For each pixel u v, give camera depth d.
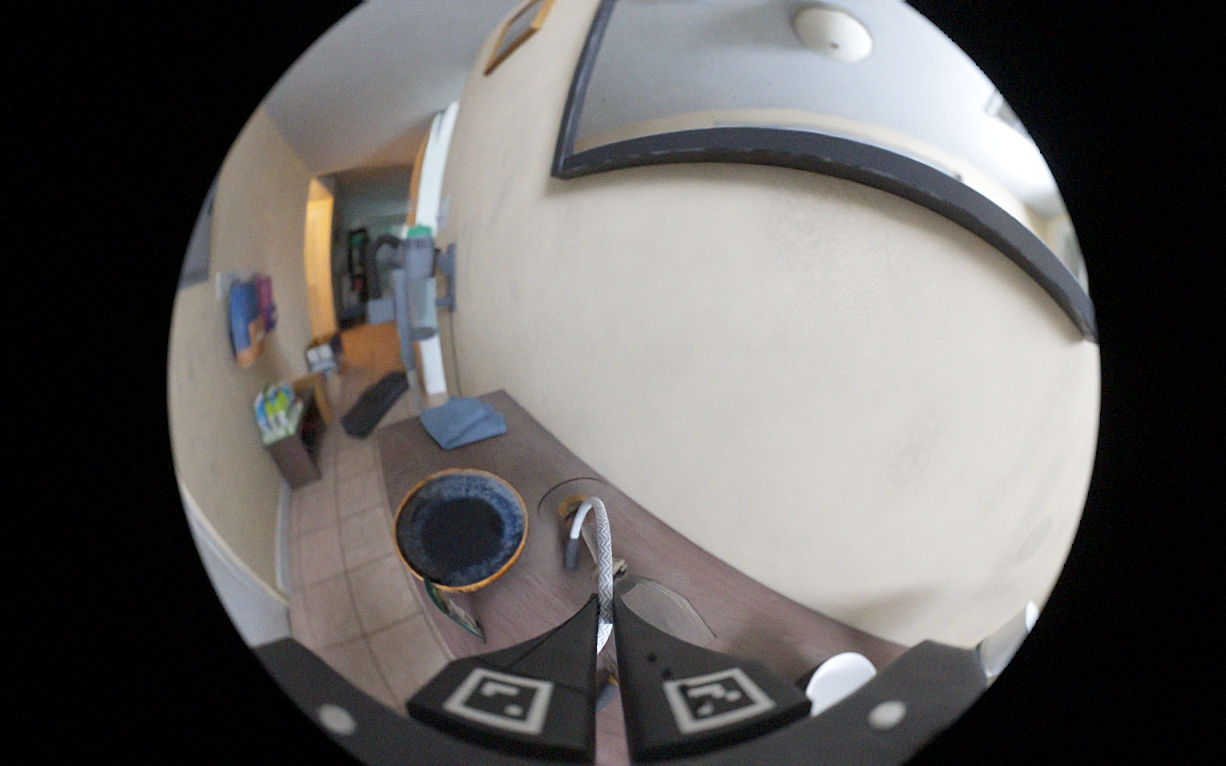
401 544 0.163
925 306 0.095
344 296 2.754
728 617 0.184
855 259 0.121
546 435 0.403
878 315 0.120
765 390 0.187
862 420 0.141
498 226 0.391
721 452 0.226
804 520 0.183
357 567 0.514
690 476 0.255
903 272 0.100
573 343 0.321
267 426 0.414
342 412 1.232
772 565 0.211
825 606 0.172
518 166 0.318
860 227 0.111
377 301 0.467
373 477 0.935
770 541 0.209
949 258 0.072
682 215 0.191
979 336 0.067
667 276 0.217
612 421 0.310
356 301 2.999
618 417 0.301
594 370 0.308
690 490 0.259
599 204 0.240
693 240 0.192
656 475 0.286
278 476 0.460
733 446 0.216
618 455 0.320
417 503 0.214
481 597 0.168
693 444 0.243
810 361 0.160
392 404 1.468
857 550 0.150
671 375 0.241
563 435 0.394
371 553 0.605
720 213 0.171
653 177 0.194
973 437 0.077
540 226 0.312
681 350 0.227
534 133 0.276
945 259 0.075
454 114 0.857
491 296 0.459
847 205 0.111
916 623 0.089
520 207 0.334
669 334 0.231
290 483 0.536
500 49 0.261
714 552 0.258
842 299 0.135
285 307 0.748
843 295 0.133
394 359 2.105
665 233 0.205
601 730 0.080
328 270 1.852
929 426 0.105
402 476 0.257
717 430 0.223
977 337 0.069
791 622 0.170
